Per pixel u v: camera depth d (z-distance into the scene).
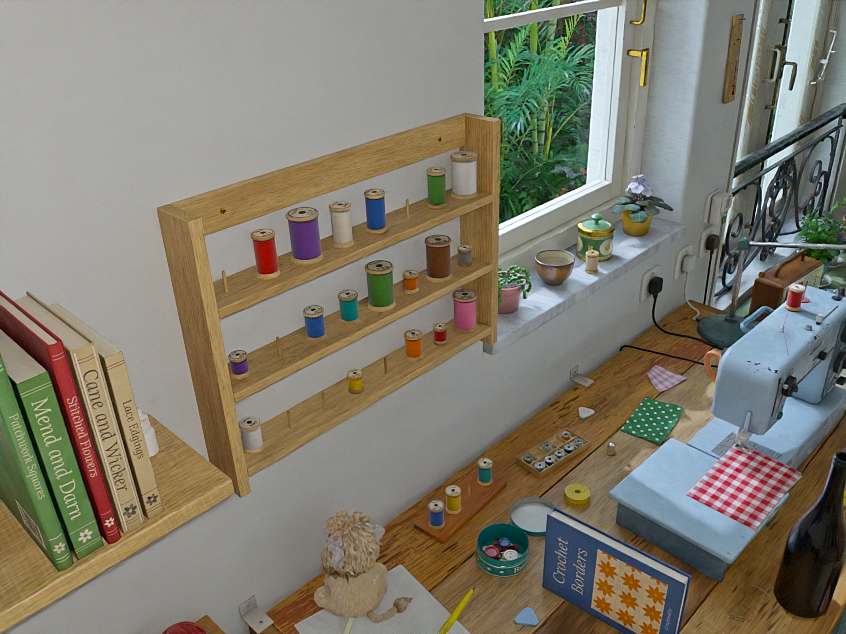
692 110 1.877
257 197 0.995
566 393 1.782
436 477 1.543
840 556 1.139
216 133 0.939
